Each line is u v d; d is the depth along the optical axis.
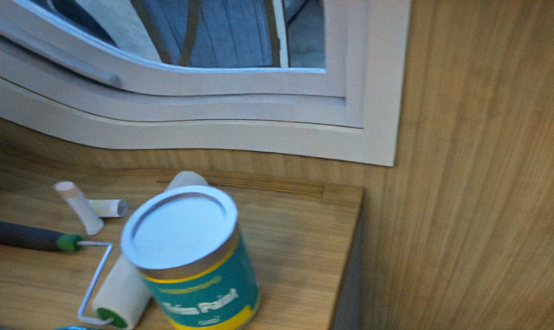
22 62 0.491
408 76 0.410
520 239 0.596
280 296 0.441
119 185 0.557
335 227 0.508
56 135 0.545
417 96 0.432
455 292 0.738
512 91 0.397
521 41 0.352
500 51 0.361
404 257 0.678
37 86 0.508
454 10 0.341
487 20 0.343
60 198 0.539
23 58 0.494
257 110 0.481
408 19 0.343
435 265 0.682
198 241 0.318
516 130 0.442
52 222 0.507
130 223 0.325
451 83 0.408
